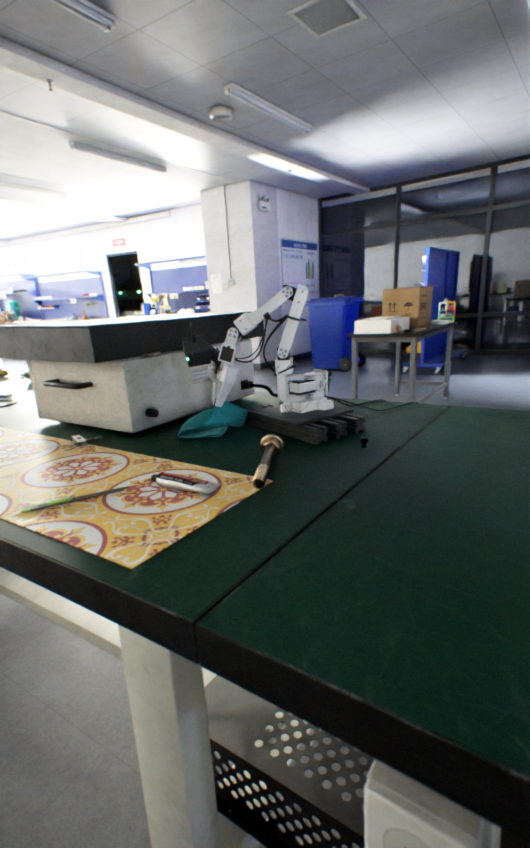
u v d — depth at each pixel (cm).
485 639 37.4
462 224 854.4
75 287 1053.3
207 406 117.8
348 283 977.2
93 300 1031.8
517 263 870.6
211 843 72.0
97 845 100.2
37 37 310.4
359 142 545.1
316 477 72.1
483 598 42.2
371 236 999.9
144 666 62.8
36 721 129.8
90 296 997.7
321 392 100.8
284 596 43.8
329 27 314.1
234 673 39.6
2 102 401.0
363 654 36.4
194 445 92.0
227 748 82.2
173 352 106.6
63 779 113.9
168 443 94.3
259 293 724.4
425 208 929.6
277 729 85.0
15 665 150.3
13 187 647.9
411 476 70.4
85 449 93.0
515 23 330.0
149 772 69.8
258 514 60.7
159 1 279.2
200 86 383.8
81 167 583.2
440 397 481.2
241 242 707.9
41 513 64.8
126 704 132.8
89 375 101.9
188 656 42.8
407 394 504.6
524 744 29.1
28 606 150.8
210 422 98.7
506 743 29.2
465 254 866.7
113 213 869.2
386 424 98.9
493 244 839.5
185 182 672.7
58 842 101.4
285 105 429.3
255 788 88.3
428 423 97.9
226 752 82.5
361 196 792.6
